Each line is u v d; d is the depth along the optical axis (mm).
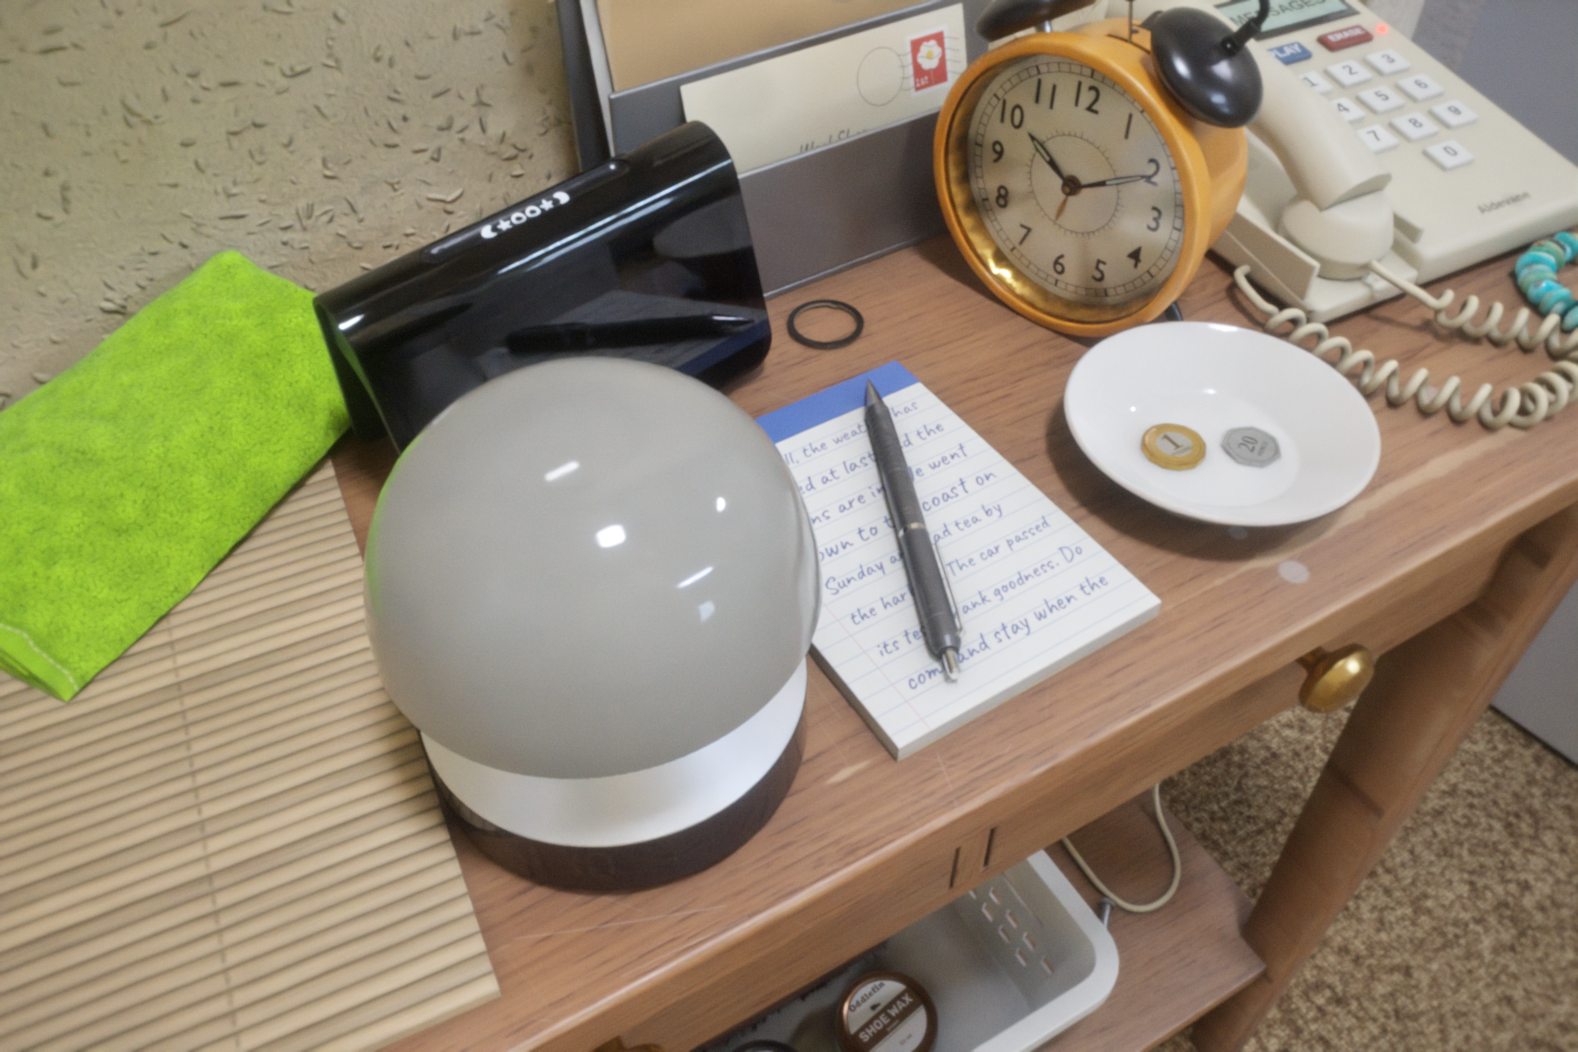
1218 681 399
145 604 406
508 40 515
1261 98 436
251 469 437
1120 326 491
